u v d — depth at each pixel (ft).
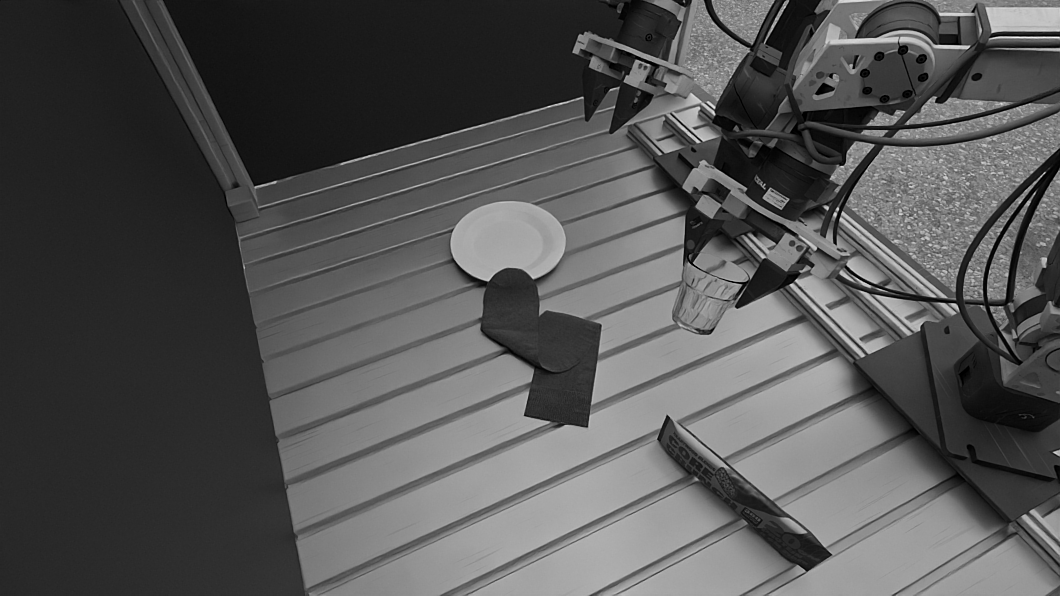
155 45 2.290
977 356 2.006
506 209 2.836
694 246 1.881
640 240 2.748
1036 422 1.921
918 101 1.346
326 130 3.002
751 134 1.609
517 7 2.954
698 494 1.962
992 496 1.852
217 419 1.562
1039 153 7.098
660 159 3.006
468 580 1.803
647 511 1.929
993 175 6.849
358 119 3.033
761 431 2.106
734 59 8.696
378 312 2.499
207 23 2.424
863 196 6.656
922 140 1.300
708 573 1.802
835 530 1.877
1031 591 1.751
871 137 1.376
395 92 3.011
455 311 2.494
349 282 2.614
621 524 1.903
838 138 1.554
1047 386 1.790
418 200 2.967
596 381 2.255
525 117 3.429
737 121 1.655
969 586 1.764
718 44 8.999
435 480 2.052
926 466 2.009
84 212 1.202
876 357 2.199
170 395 1.305
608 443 2.088
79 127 1.339
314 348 2.383
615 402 2.238
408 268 2.662
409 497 1.975
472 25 2.922
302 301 2.547
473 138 3.303
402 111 3.108
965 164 6.979
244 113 2.760
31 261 0.939
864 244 2.627
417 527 1.910
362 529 1.910
